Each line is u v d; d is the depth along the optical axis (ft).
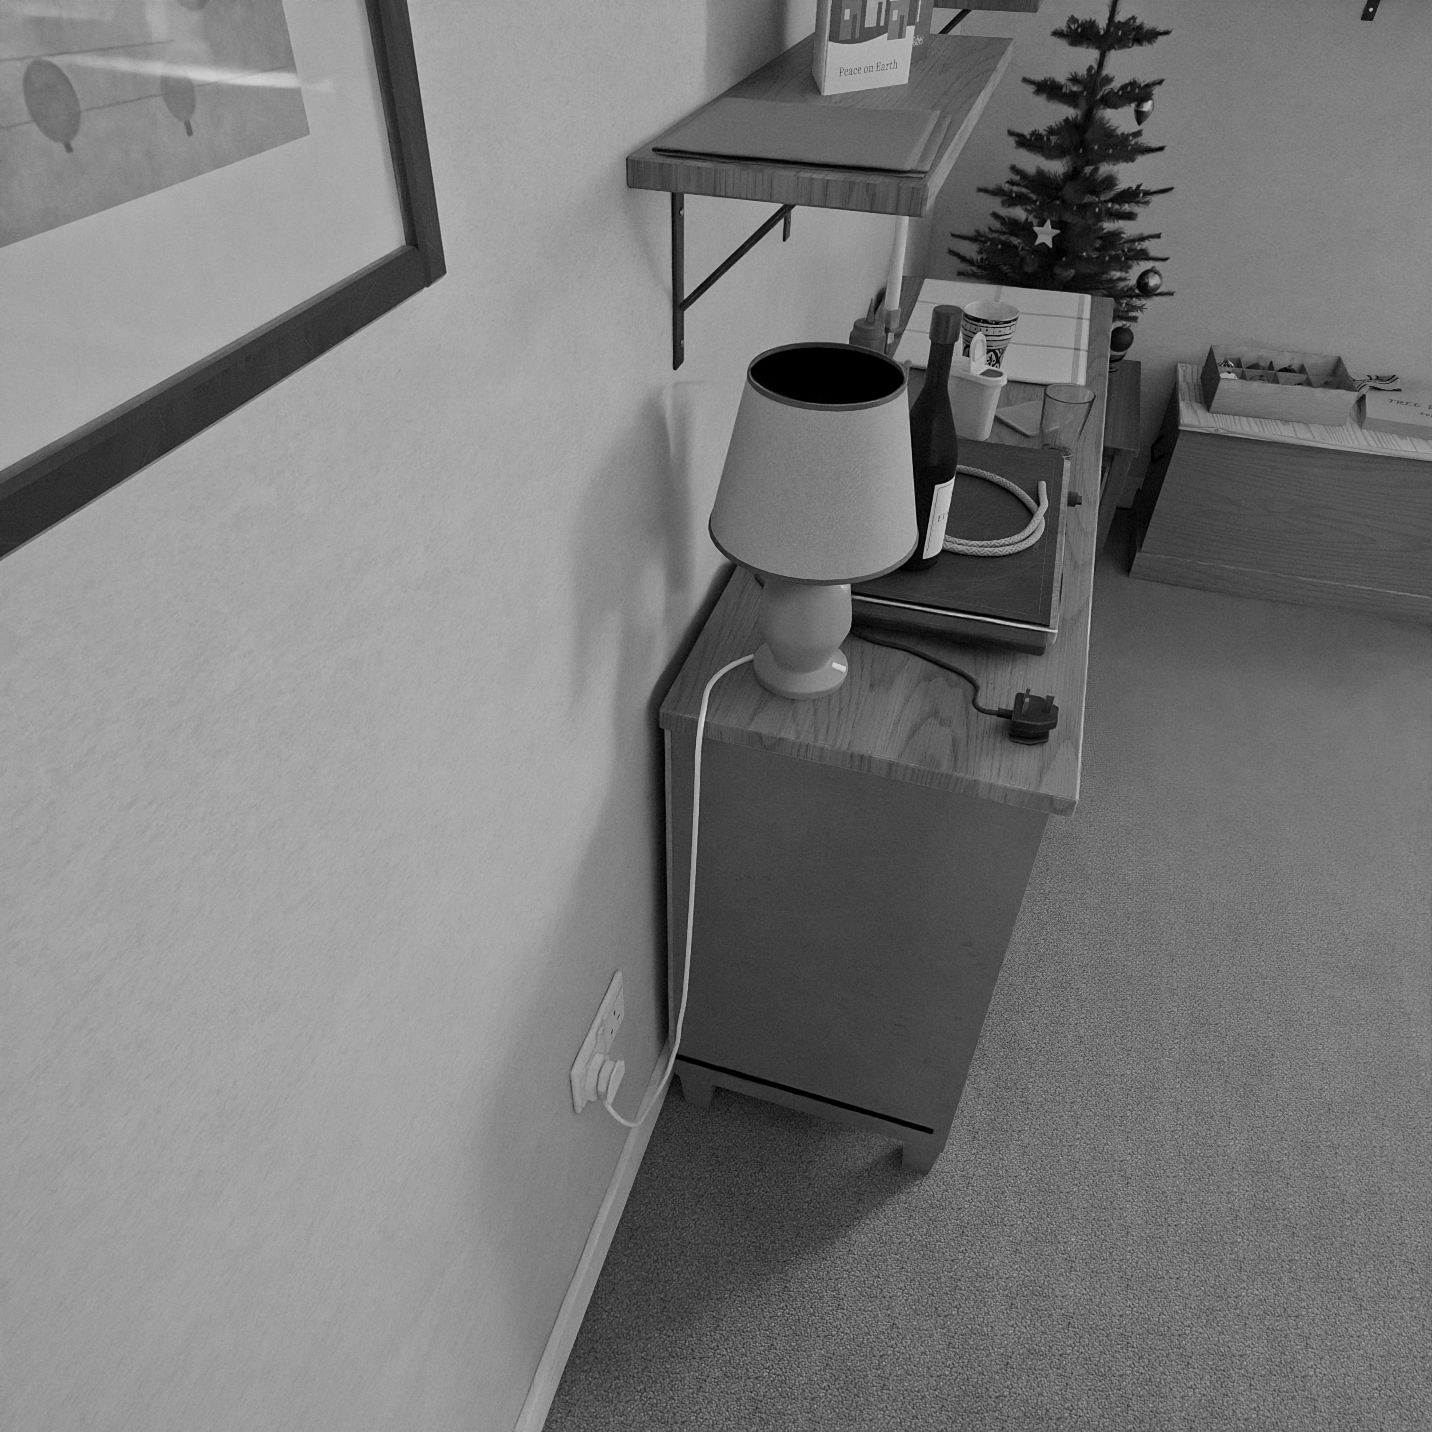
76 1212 1.550
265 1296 2.114
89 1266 1.602
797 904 4.216
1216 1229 5.075
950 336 3.661
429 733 2.272
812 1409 4.477
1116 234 7.965
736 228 3.690
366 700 2.002
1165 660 8.485
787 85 3.341
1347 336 8.953
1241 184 8.519
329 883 2.012
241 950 1.791
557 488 2.659
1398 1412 4.530
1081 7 8.137
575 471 2.748
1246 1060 5.761
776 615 3.625
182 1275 1.832
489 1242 3.384
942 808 3.667
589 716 3.253
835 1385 4.544
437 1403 3.231
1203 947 6.328
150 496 1.396
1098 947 6.312
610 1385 4.531
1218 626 8.854
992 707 3.775
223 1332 1.996
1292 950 6.326
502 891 2.863
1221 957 6.276
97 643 1.362
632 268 2.842
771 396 3.063
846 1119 5.083
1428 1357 4.690
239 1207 1.955
